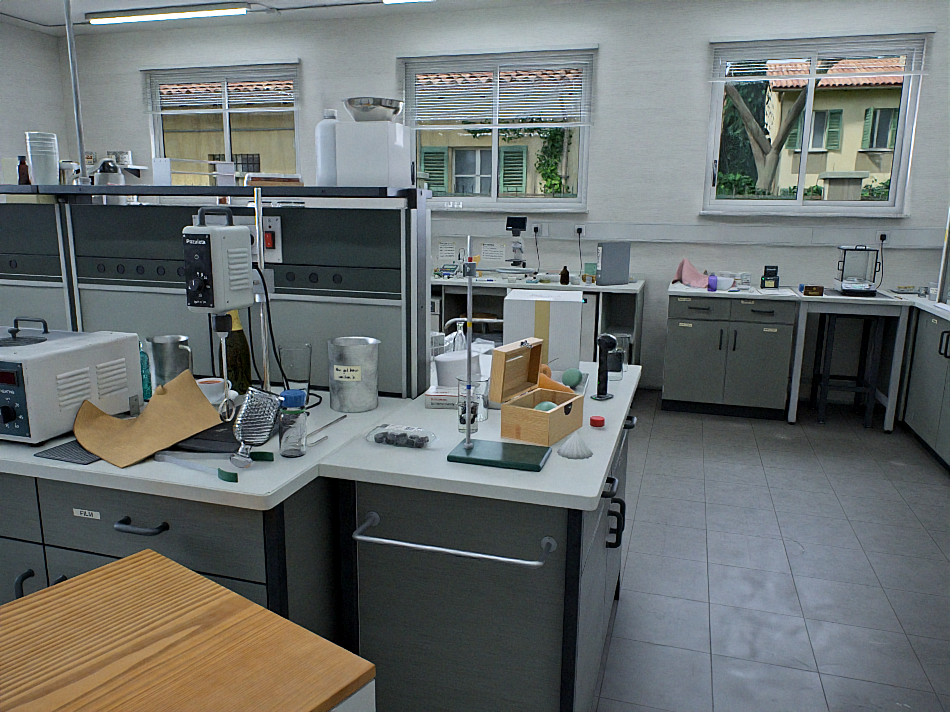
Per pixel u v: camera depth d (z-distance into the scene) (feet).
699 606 8.750
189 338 7.382
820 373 18.188
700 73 17.637
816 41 16.805
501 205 19.828
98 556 5.096
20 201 9.082
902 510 11.682
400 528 5.196
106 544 5.052
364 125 6.381
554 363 7.706
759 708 6.962
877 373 15.982
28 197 9.034
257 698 3.190
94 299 7.632
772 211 17.912
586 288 16.999
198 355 7.392
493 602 5.096
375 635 5.441
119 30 21.733
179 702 3.159
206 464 4.999
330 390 6.363
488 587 5.084
